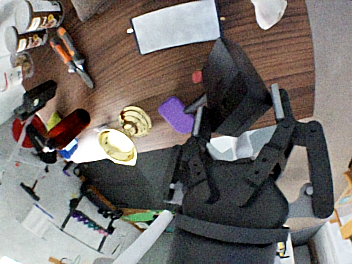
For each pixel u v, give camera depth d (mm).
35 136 1296
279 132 86
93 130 473
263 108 112
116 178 1931
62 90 400
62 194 1755
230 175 100
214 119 147
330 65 648
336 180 1201
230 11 216
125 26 268
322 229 1908
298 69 241
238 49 154
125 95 371
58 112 462
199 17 215
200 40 241
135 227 2956
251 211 77
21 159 1124
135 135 421
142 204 2244
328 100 789
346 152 965
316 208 50
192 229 70
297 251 2633
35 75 383
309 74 238
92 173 2026
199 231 67
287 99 95
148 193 1978
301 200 63
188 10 211
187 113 330
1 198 945
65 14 255
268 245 57
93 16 258
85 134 495
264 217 70
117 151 359
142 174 1734
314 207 51
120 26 269
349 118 785
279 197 70
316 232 2176
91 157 571
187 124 348
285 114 92
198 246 64
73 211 1598
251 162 94
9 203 1018
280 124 88
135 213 2416
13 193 1105
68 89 393
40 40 280
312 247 2296
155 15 225
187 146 144
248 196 76
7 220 922
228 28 237
